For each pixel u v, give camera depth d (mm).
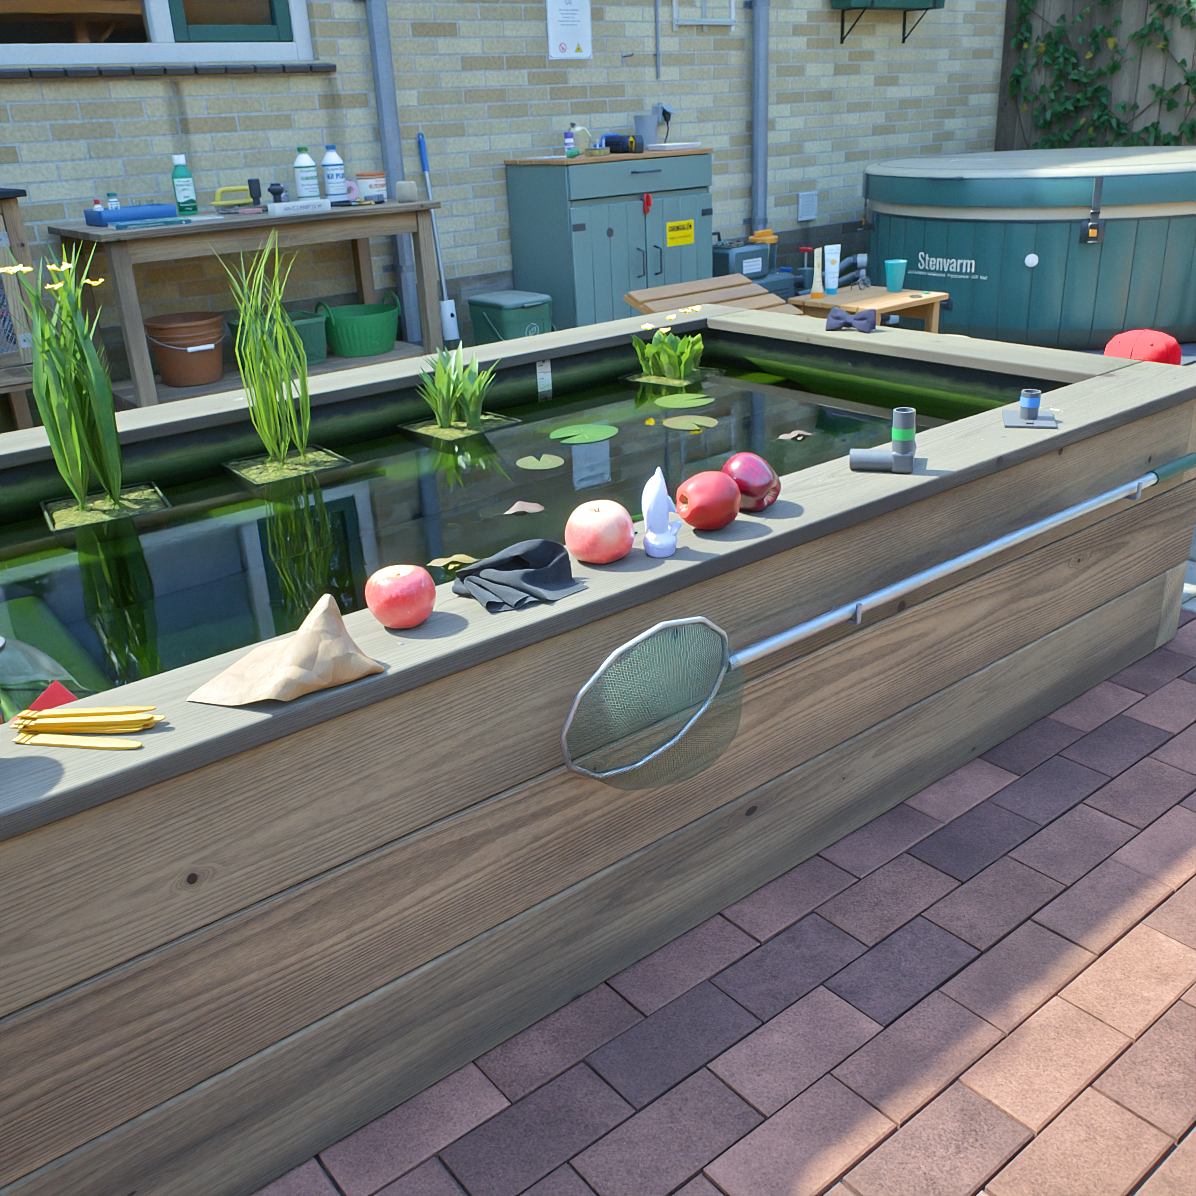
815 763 1674
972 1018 1424
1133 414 1954
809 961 1532
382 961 1257
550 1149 1274
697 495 1435
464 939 1326
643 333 2864
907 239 5241
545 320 4592
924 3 6041
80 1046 1056
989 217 4881
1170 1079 1322
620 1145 1274
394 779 1198
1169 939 1538
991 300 4990
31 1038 1024
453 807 1260
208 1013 1134
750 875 1649
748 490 1505
